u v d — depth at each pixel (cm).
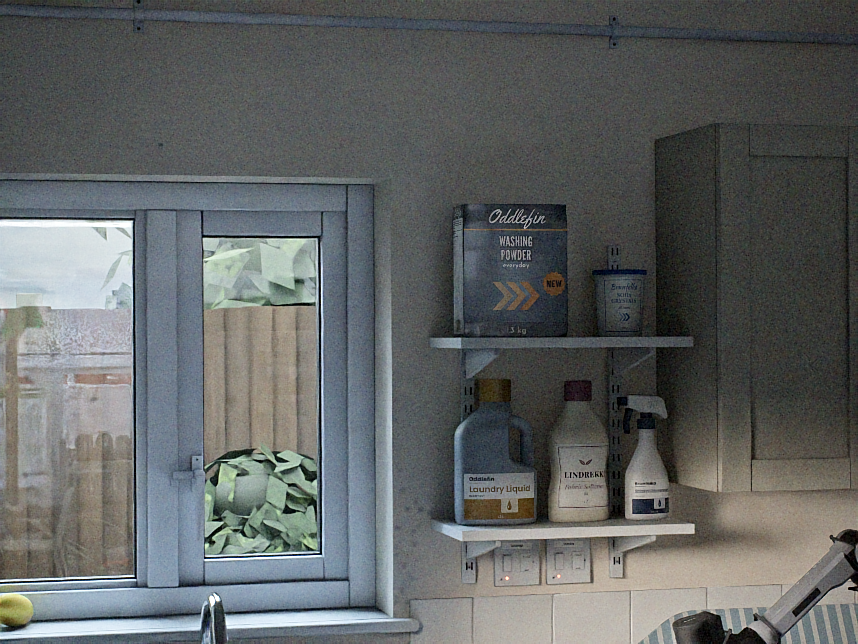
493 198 348.5
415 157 344.9
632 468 340.0
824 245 331.6
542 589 350.4
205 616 319.1
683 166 342.0
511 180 349.3
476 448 330.9
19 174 330.6
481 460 330.9
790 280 330.0
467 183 347.3
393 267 343.7
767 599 360.4
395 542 343.6
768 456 328.8
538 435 350.3
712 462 329.5
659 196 353.8
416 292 344.8
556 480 336.5
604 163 353.8
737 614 356.1
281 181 349.5
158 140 333.4
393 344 343.7
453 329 339.3
